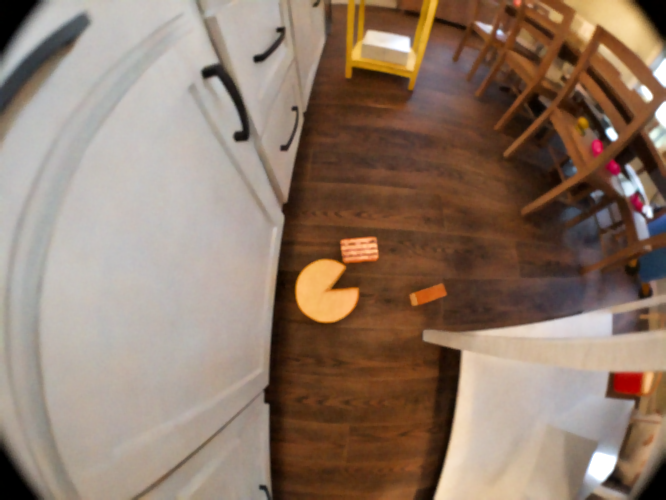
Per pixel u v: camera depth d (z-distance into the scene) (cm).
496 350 31.3
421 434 59.4
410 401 63.8
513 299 73.5
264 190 48.0
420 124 99.2
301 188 86.9
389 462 56.1
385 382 66.2
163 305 19.0
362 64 97.3
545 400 40.5
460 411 42.8
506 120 90.9
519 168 93.8
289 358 68.6
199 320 26.1
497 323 70.9
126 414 10.2
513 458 35.0
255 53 30.7
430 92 109.4
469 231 82.0
